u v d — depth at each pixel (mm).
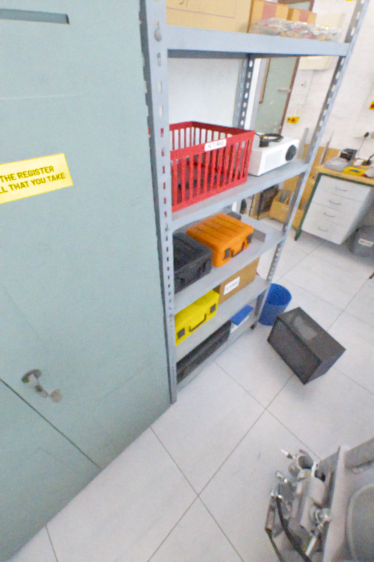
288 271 2461
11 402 562
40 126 339
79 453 920
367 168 2292
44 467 797
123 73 378
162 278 779
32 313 479
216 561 1020
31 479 781
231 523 1103
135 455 1293
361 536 688
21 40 289
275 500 866
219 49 504
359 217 2482
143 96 416
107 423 947
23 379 546
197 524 1100
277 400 1506
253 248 1234
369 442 780
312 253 2698
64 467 890
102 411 872
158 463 1267
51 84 327
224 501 1157
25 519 888
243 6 615
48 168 371
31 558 1026
